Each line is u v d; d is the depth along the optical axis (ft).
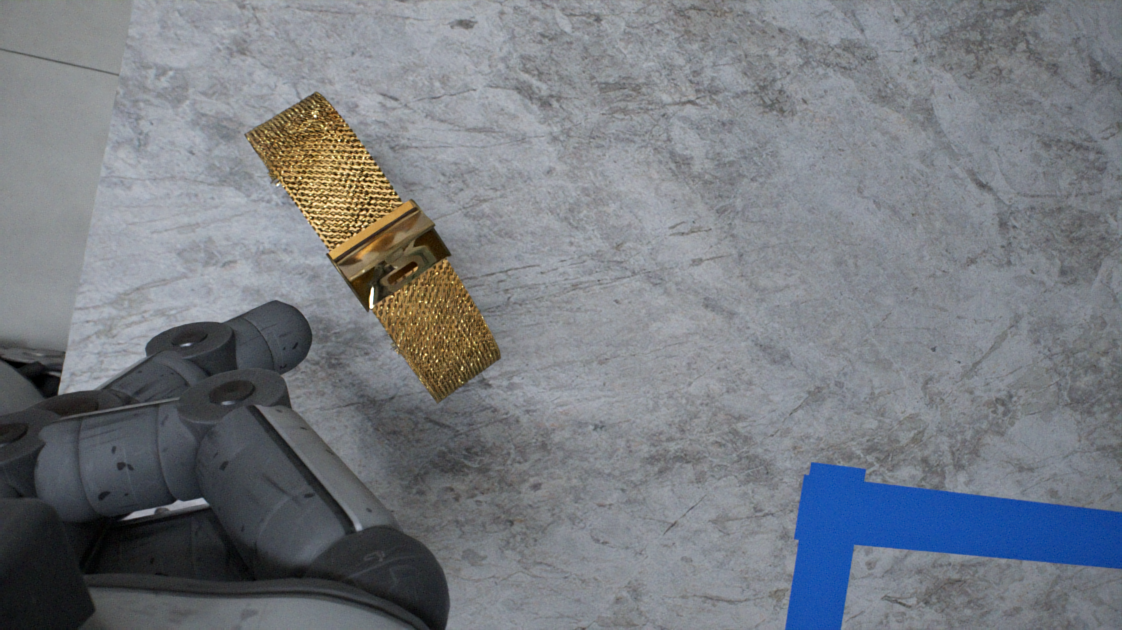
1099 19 1.207
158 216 0.844
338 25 0.891
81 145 3.162
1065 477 1.214
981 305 1.159
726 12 1.028
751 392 1.055
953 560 1.158
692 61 1.016
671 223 1.014
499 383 0.956
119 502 0.402
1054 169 1.190
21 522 0.227
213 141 0.858
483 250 0.946
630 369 1.004
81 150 3.162
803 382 1.077
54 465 0.388
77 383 0.827
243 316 0.604
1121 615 1.256
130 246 0.838
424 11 0.918
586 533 0.994
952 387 1.148
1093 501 1.232
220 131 0.859
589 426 0.991
